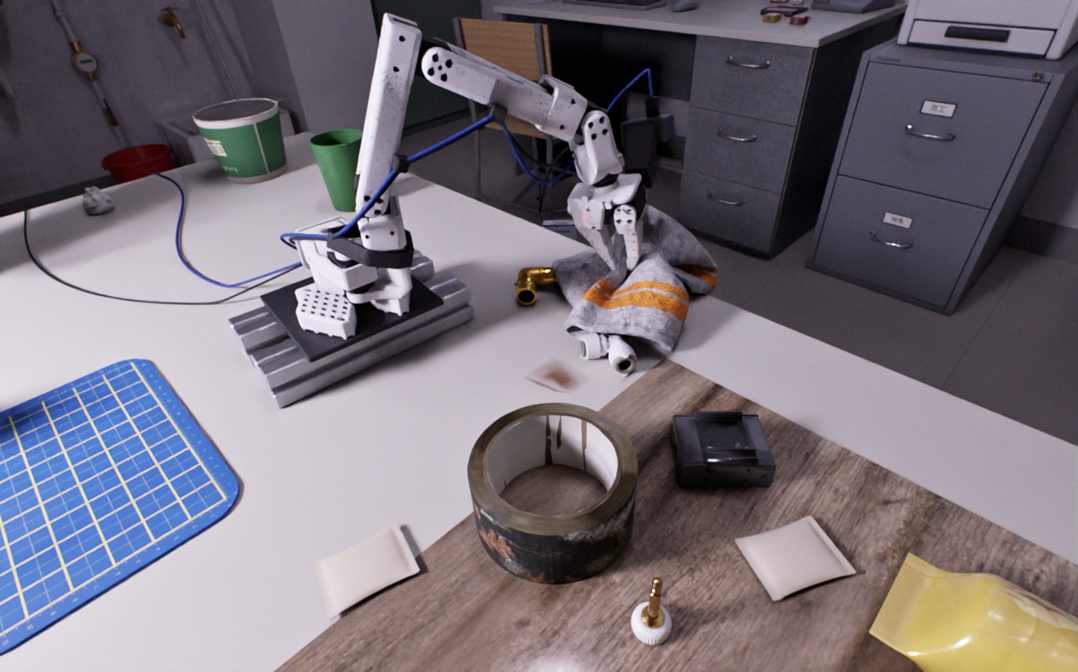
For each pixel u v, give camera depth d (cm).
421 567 38.7
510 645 34.4
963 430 46.1
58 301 68.4
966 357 165.6
